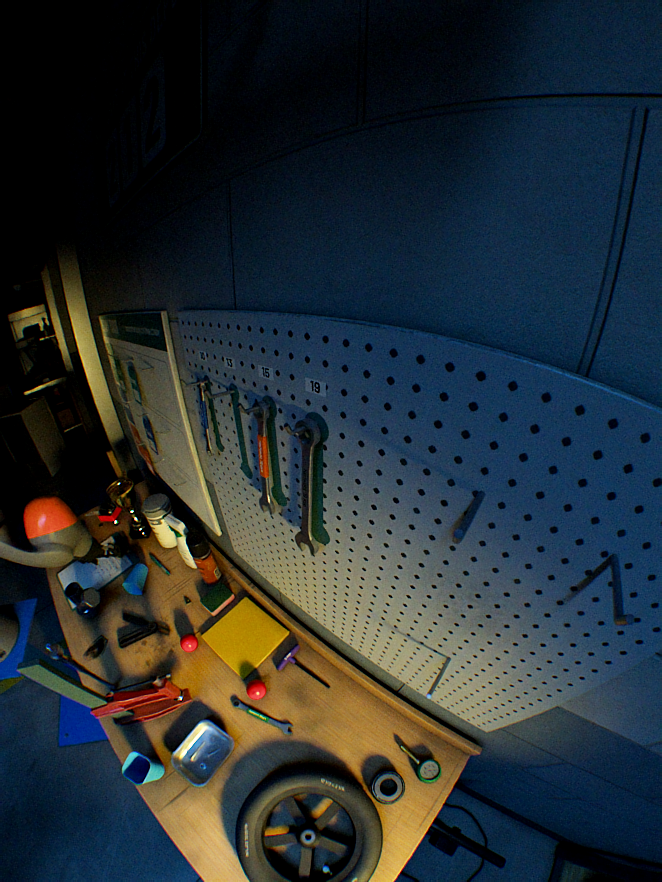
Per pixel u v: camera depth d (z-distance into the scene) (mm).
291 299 292
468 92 100
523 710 323
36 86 356
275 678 670
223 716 571
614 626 190
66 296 896
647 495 143
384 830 366
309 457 342
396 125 140
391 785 451
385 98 129
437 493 271
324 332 269
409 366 231
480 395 204
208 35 144
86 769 737
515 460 206
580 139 84
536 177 113
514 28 61
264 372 354
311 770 456
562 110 79
